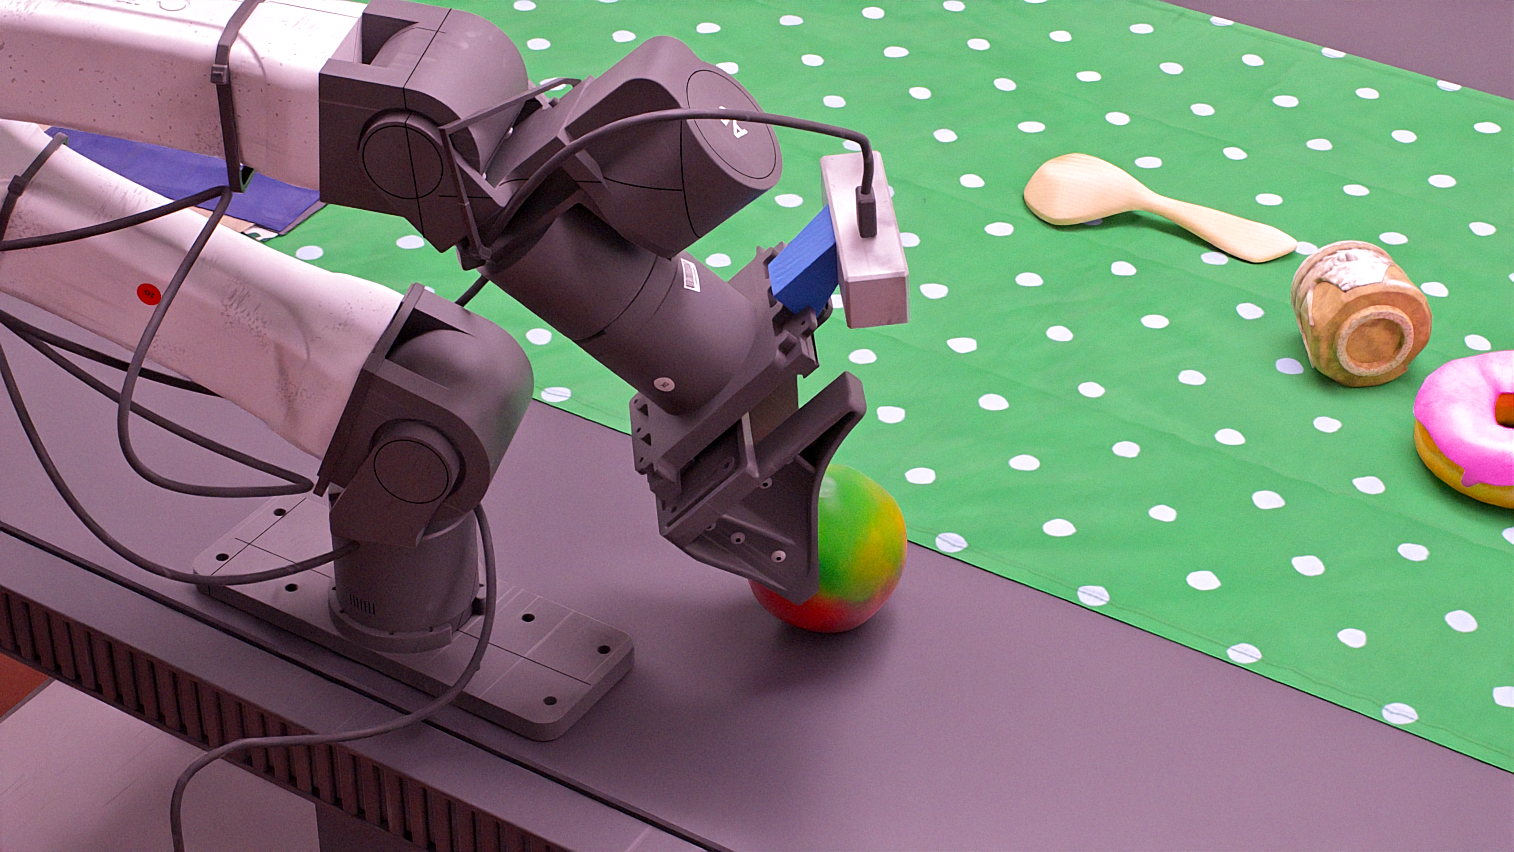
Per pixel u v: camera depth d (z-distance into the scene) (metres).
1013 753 1.181
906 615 1.255
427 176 1.063
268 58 1.064
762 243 1.508
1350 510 1.323
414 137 1.054
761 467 1.123
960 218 1.533
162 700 1.247
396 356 1.168
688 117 1.036
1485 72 1.686
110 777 1.938
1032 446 1.361
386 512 1.159
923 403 1.388
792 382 1.210
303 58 1.063
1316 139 1.613
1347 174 1.580
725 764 1.173
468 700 1.193
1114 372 1.414
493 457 1.148
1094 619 1.255
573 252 1.086
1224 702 1.210
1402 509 1.323
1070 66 1.679
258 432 1.360
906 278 1.085
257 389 1.155
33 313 1.442
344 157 1.073
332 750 1.196
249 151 1.087
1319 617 1.257
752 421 1.221
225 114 1.077
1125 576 1.279
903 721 1.197
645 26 1.711
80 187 1.145
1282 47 1.704
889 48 1.693
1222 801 1.159
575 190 1.071
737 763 1.173
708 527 1.155
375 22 1.096
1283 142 1.609
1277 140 1.611
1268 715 1.204
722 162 1.049
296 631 1.235
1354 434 1.374
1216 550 1.296
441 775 1.168
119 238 1.136
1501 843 1.141
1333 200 1.557
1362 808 1.157
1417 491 1.336
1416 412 1.345
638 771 1.168
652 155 1.054
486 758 1.177
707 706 1.202
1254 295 1.474
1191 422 1.379
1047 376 1.410
